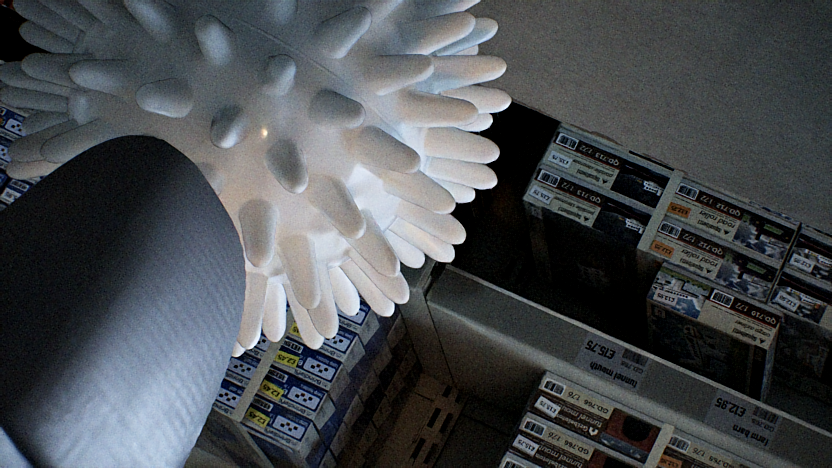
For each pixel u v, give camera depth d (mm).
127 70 262
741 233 1685
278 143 261
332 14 265
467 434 1883
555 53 322
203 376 145
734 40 286
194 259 145
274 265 276
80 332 134
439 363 1832
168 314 142
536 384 1724
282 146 260
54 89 276
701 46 293
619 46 308
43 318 134
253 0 262
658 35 297
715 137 322
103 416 135
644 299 1813
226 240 151
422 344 1795
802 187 322
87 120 272
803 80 286
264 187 264
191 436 145
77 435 133
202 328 145
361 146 265
